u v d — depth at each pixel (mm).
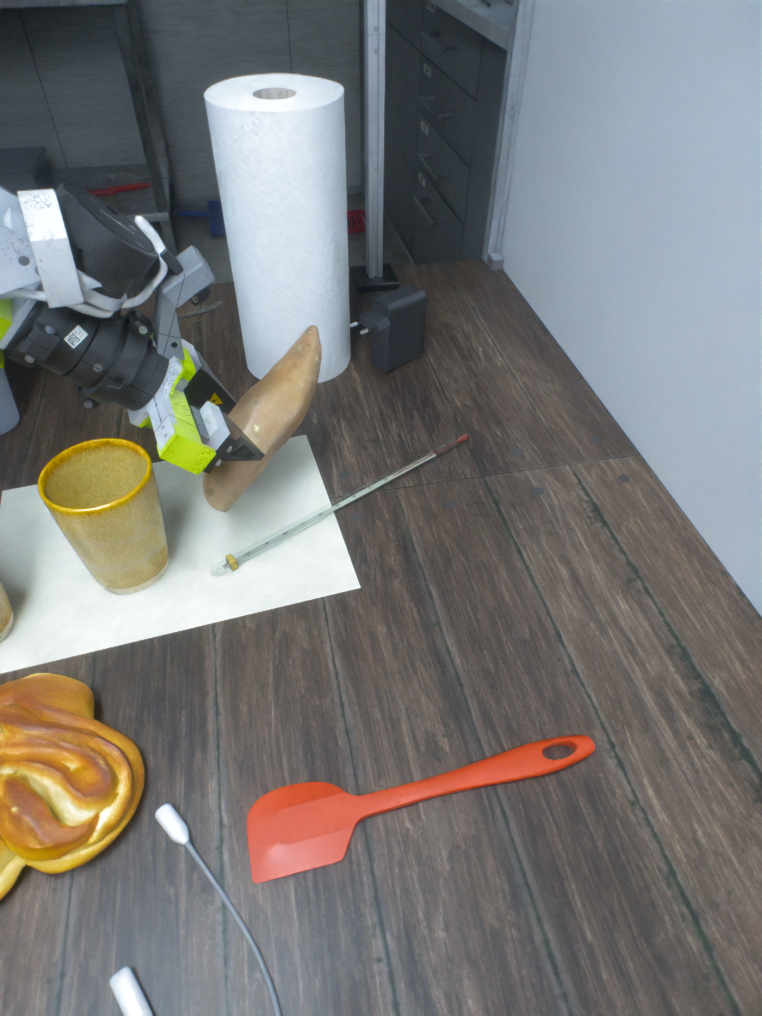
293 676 494
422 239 2116
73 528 476
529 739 460
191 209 2891
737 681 492
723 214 511
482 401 736
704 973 365
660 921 383
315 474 650
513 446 682
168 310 468
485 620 530
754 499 522
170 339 483
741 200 491
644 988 360
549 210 793
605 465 662
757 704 479
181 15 2440
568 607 539
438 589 551
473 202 1623
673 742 459
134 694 483
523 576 562
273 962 368
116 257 415
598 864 404
